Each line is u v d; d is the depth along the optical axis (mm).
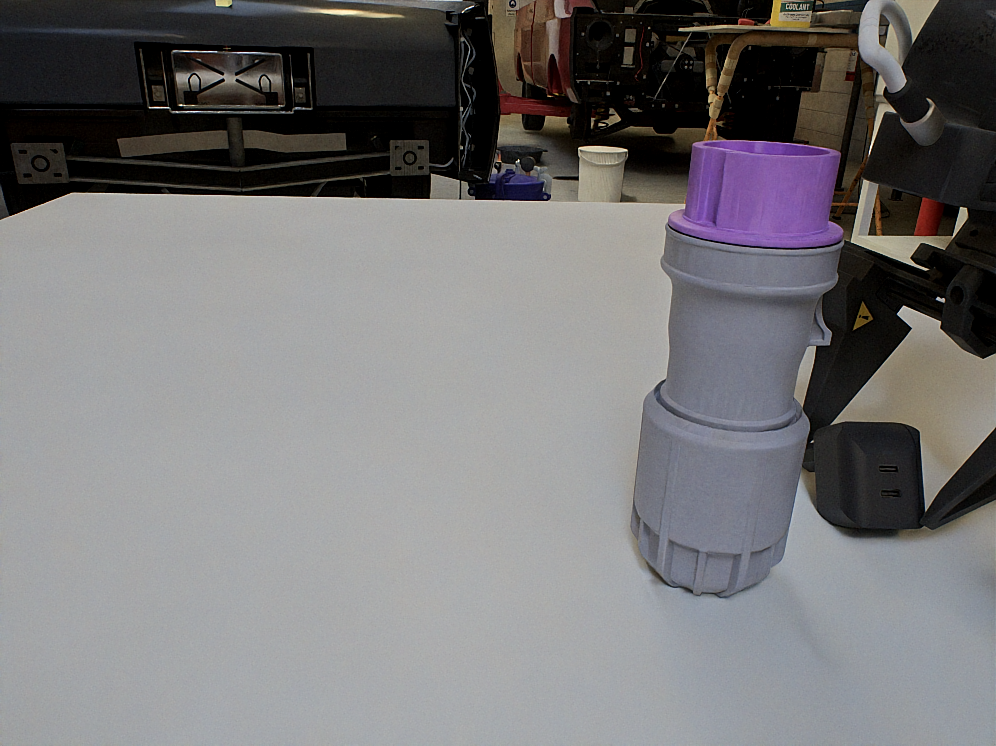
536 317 605
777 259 237
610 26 5638
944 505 314
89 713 237
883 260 381
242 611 282
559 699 248
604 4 6201
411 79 2702
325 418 430
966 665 268
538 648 269
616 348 546
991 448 303
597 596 296
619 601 293
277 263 730
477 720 239
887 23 3852
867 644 276
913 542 336
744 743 234
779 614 289
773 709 247
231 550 316
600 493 365
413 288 668
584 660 264
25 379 466
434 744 231
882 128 287
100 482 361
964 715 247
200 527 330
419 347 536
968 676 263
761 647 273
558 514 348
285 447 398
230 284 662
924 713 247
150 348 519
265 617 279
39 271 681
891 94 255
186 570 303
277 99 2571
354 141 2766
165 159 2583
